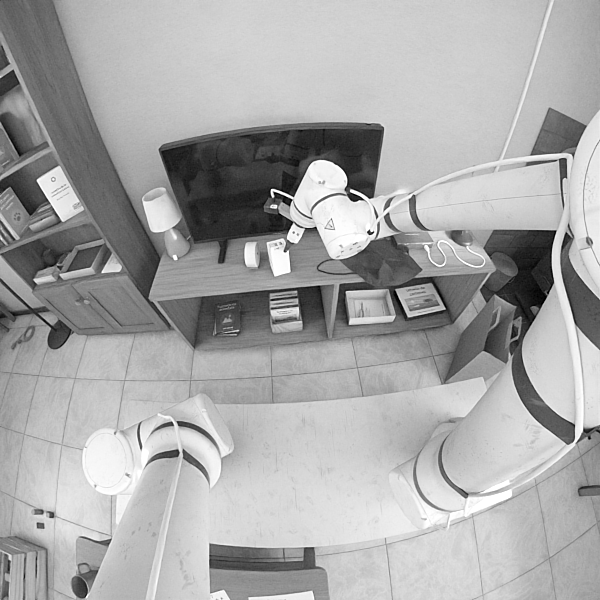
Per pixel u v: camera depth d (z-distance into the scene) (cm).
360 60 67.4
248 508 57.9
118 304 118.8
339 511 57.0
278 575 49.1
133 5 39.9
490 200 28.1
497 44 53.7
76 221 76.9
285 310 131.0
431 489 33.5
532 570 55.6
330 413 74.3
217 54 61.8
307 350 140.0
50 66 38.8
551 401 13.3
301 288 154.8
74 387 124.2
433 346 137.7
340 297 150.1
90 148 69.9
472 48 57.7
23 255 92.5
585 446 86.6
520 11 40.0
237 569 50.2
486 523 77.9
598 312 9.2
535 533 67.2
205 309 147.9
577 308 10.9
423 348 137.4
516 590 51.7
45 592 45.7
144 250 117.6
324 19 54.9
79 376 128.9
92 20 38.8
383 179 110.5
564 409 12.2
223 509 57.4
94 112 66.5
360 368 132.7
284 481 62.7
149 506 21.3
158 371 133.2
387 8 50.4
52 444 100.5
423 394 75.9
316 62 68.0
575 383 10.7
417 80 72.3
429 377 127.1
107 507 85.4
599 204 6.9
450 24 51.7
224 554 79.0
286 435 70.8
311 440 69.7
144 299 116.7
